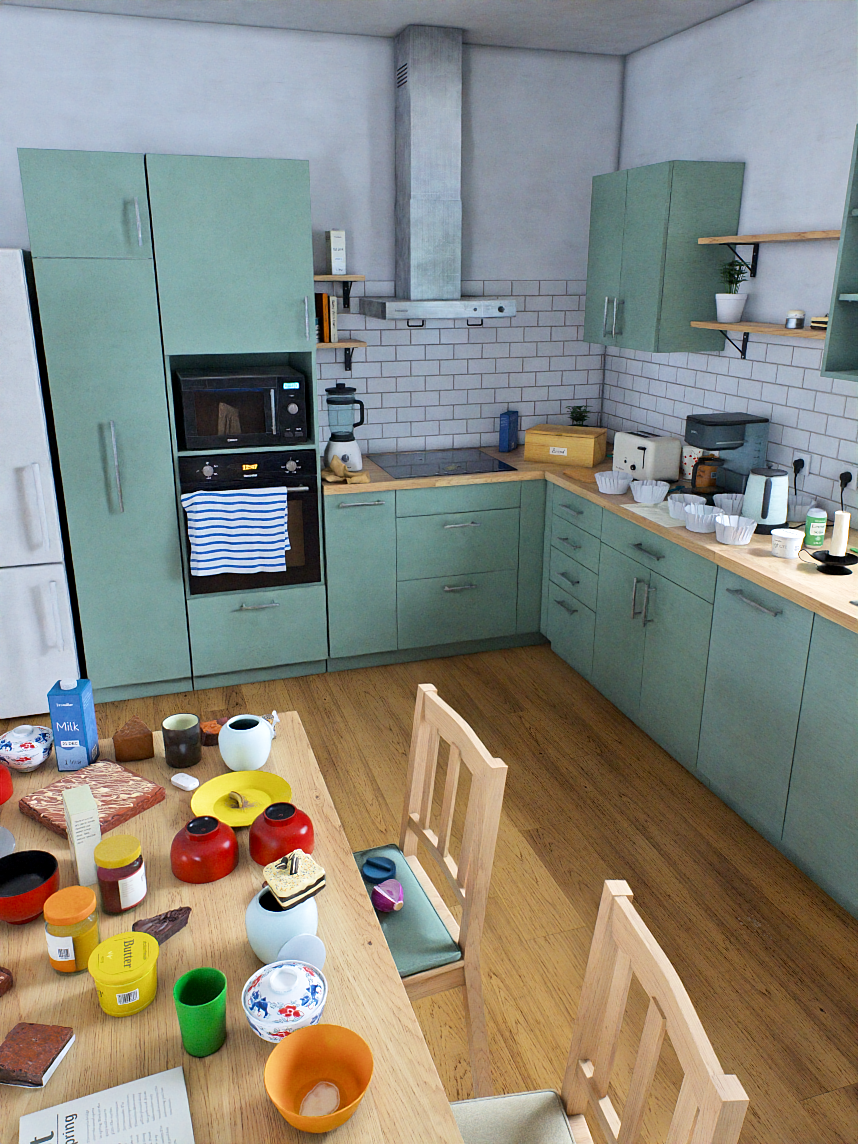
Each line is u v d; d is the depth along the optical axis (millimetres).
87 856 1554
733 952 2454
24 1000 1328
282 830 1618
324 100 3905
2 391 3274
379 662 4212
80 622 4032
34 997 1334
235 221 3384
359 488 3836
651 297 3615
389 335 4296
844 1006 2279
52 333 3308
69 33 3552
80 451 3460
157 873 1603
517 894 2677
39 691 3647
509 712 3776
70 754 1915
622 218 3768
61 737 1902
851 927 2550
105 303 3332
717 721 3017
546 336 4545
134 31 3616
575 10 3503
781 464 3473
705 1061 1094
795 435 3381
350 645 4067
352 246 4124
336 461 3911
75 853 1542
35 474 3337
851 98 2992
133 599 3697
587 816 3059
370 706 3828
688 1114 1142
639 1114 1274
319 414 4306
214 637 3855
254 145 3873
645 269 3638
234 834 1628
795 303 3324
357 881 1582
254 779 1870
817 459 3284
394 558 4004
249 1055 1234
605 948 1407
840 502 3198
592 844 2910
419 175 3882
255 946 1367
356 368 4294
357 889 1561
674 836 2953
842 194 3064
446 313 3862
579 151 4317
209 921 1486
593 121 4295
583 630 3904
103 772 1878
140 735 1952
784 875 2766
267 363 4150
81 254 3259
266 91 3825
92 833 1547
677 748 3272
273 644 3949
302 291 3535
